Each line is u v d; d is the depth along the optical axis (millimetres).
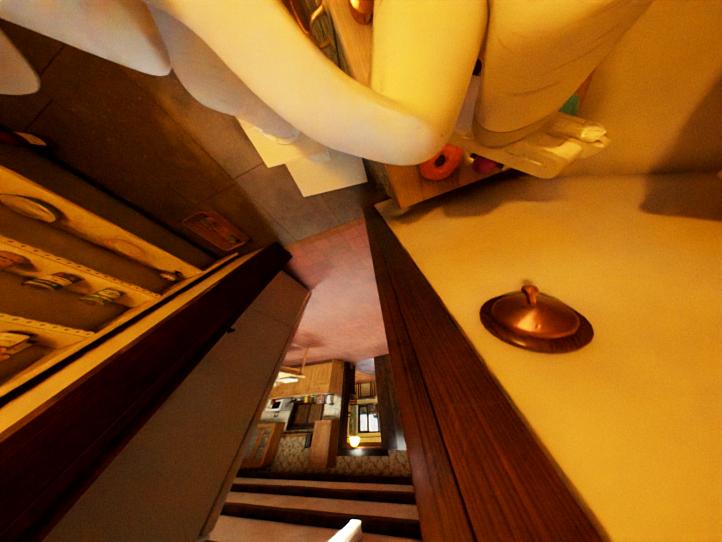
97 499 475
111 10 151
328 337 3156
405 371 163
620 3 67
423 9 81
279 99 93
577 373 126
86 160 948
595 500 86
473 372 143
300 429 3566
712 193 218
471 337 176
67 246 864
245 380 942
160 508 553
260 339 1131
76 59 692
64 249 852
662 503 79
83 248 906
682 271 157
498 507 89
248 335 1070
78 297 828
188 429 680
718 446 86
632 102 289
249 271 1045
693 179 252
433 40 86
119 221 1080
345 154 973
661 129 275
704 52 221
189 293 957
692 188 238
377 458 2793
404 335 198
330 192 1142
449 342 171
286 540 1298
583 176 391
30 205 767
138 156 945
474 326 185
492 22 87
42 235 815
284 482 2550
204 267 1413
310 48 71
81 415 407
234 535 1393
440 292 247
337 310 2387
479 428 115
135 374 503
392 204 971
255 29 68
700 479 81
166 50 191
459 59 92
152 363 541
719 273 145
